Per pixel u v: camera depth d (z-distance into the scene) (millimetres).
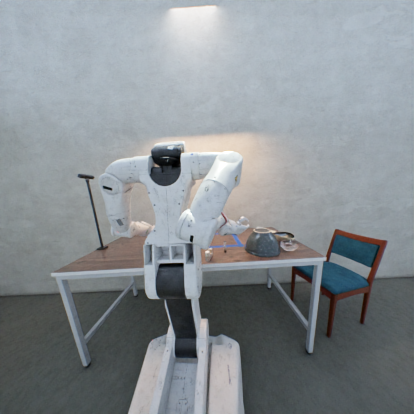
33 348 1168
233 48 1305
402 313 1291
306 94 1377
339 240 1381
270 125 1433
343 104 1393
